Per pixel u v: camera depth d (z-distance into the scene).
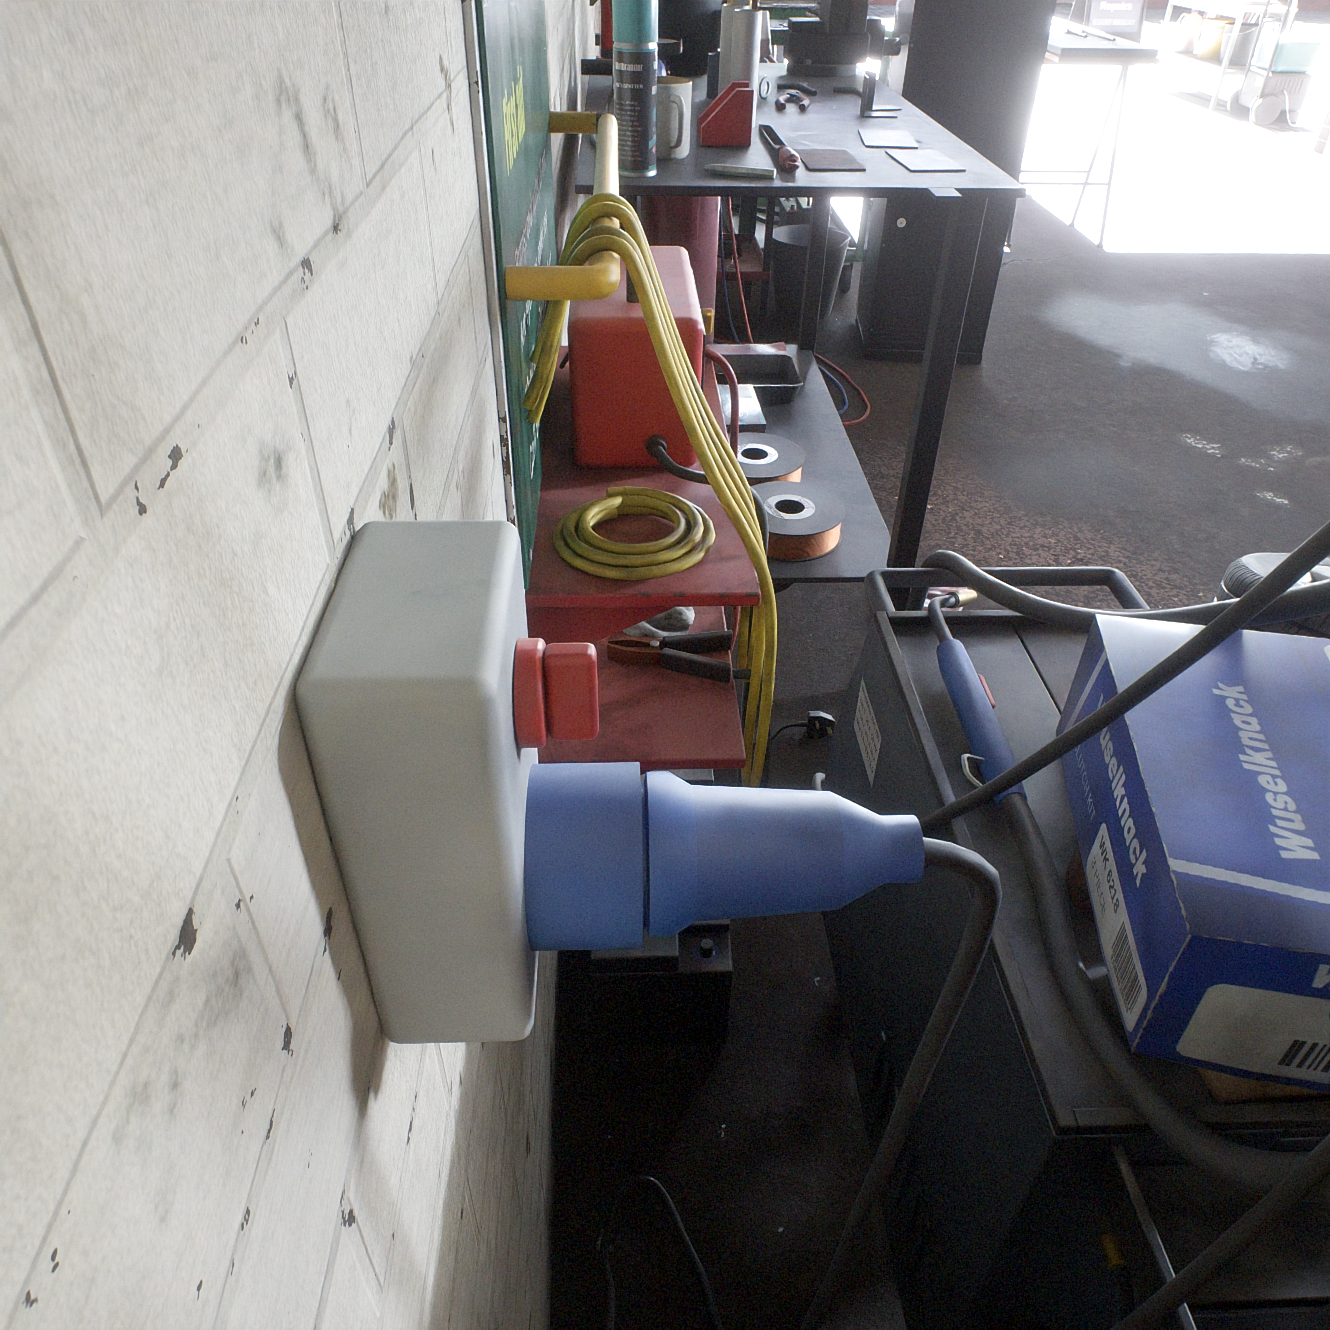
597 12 5.130
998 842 0.809
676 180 1.349
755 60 1.593
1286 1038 0.545
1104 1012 0.661
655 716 0.994
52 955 0.148
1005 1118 0.699
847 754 1.177
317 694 0.255
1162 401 3.066
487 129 0.605
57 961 0.149
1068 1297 0.770
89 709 0.159
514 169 0.733
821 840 0.342
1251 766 0.614
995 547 2.366
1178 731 0.636
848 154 1.486
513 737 0.298
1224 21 7.293
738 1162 1.215
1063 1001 0.694
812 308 2.540
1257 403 3.065
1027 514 2.494
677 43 1.905
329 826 0.285
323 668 0.260
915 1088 0.462
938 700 0.950
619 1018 1.293
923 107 2.861
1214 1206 0.624
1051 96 7.650
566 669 0.302
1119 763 0.645
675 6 1.982
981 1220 0.748
